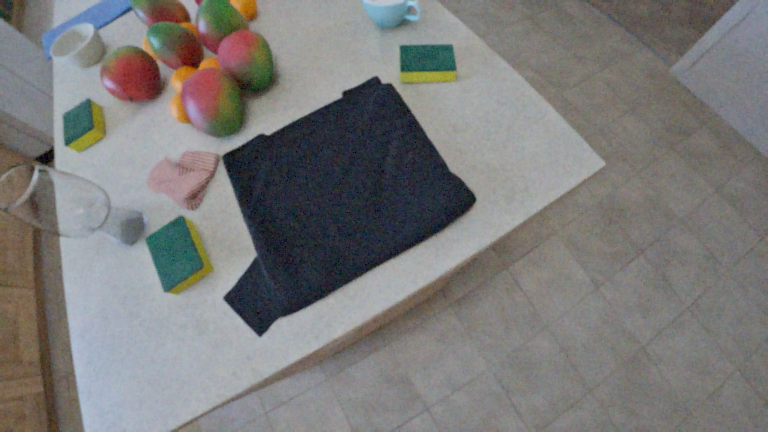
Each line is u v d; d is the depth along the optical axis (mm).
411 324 1233
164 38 480
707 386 1036
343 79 542
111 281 435
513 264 1286
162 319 408
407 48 516
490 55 539
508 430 1057
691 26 1735
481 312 1227
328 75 549
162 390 372
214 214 463
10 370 1051
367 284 407
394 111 484
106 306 421
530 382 1112
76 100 598
